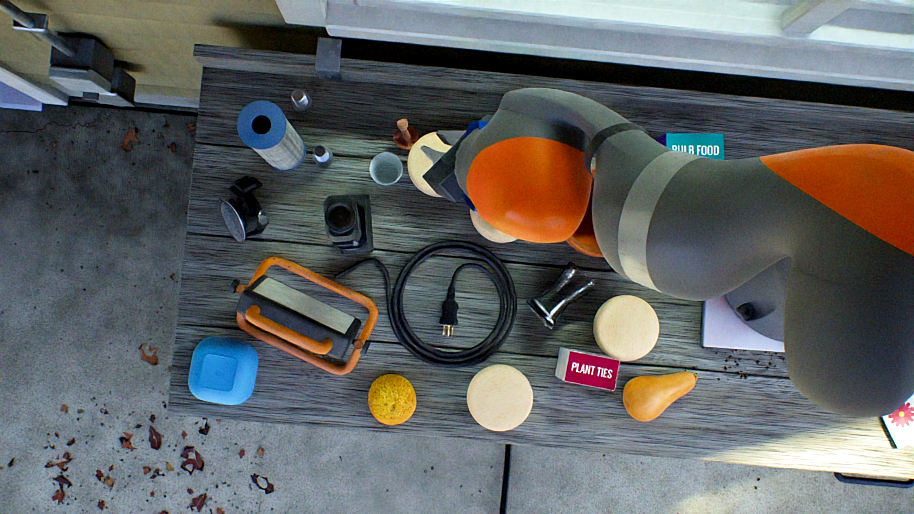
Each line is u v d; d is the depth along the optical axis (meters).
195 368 1.536
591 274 1.602
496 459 2.437
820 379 0.838
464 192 1.211
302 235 1.592
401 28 1.451
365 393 1.583
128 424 2.417
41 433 2.410
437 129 1.606
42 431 2.410
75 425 2.413
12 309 2.422
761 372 1.602
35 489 2.403
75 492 2.405
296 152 1.514
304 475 2.422
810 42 1.429
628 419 1.592
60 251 2.432
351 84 1.606
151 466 2.413
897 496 2.460
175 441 2.418
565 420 1.589
